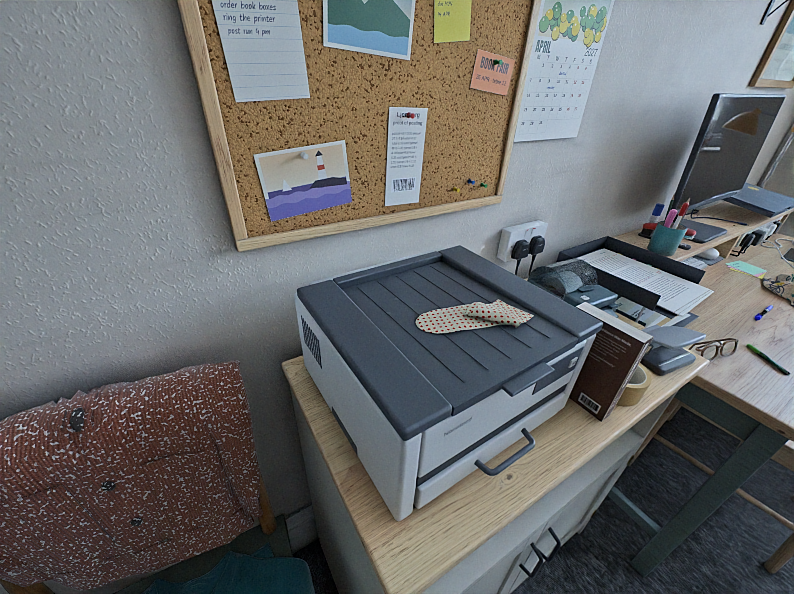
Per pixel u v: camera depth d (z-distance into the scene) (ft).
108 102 1.350
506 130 2.421
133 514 1.717
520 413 1.663
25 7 1.142
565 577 3.506
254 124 1.609
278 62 1.539
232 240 1.844
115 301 1.692
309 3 1.500
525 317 1.703
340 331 1.546
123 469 1.599
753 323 3.183
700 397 2.703
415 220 2.430
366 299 1.850
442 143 2.197
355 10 1.598
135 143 1.450
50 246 1.465
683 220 4.211
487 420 1.462
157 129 1.466
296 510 3.378
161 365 1.968
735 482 2.614
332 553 2.860
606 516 4.013
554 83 2.466
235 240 1.812
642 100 3.142
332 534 2.515
